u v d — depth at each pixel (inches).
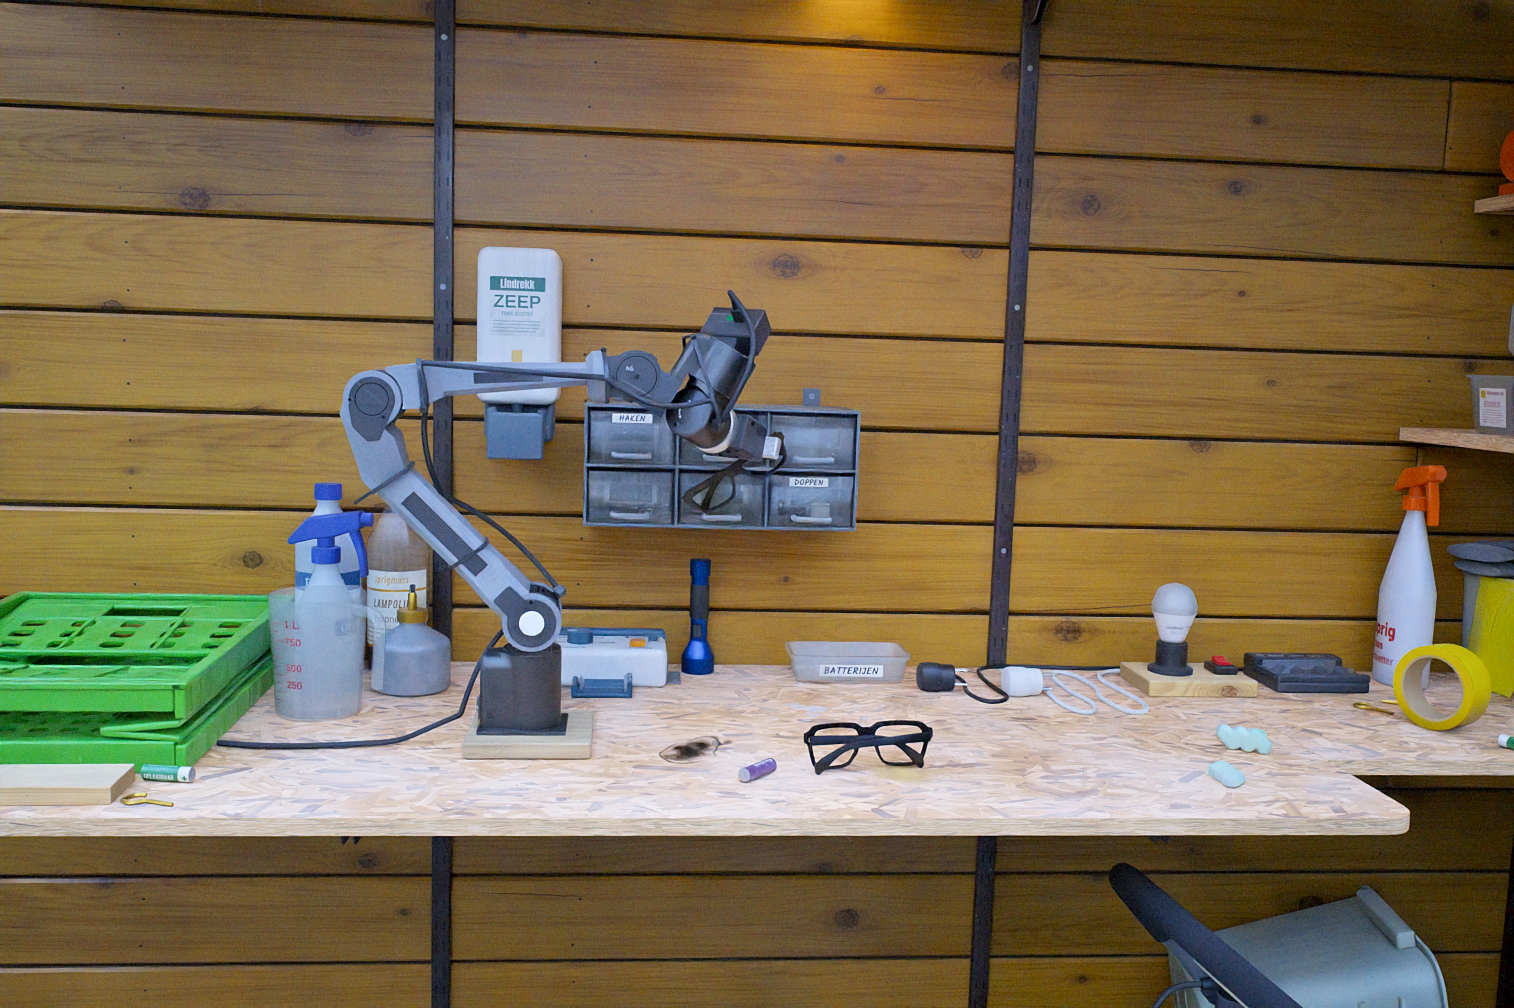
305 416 71.17
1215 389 75.05
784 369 72.77
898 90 71.47
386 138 69.45
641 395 56.04
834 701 66.79
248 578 71.59
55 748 51.95
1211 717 66.07
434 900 74.18
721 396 56.98
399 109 69.34
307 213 69.56
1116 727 63.68
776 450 60.80
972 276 73.04
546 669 56.90
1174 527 76.17
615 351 71.85
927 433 74.25
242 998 74.35
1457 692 72.95
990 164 72.37
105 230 68.79
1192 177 73.43
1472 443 69.20
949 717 64.50
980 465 74.39
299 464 71.11
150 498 70.64
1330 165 74.39
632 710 63.92
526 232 70.71
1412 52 73.66
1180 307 74.27
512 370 54.28
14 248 68.51
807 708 65.21
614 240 71.11
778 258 71.99
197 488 70.80
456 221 70.36
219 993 74.20
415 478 55.51
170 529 70.92
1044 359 73.98
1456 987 80.90
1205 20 72.44
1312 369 75.41
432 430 71.51
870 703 66.63
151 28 67.81
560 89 69.93
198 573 71.32
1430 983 68.44
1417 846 79.53
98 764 51.17
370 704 63.49
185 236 69.17
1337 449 76.11
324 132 69.14
